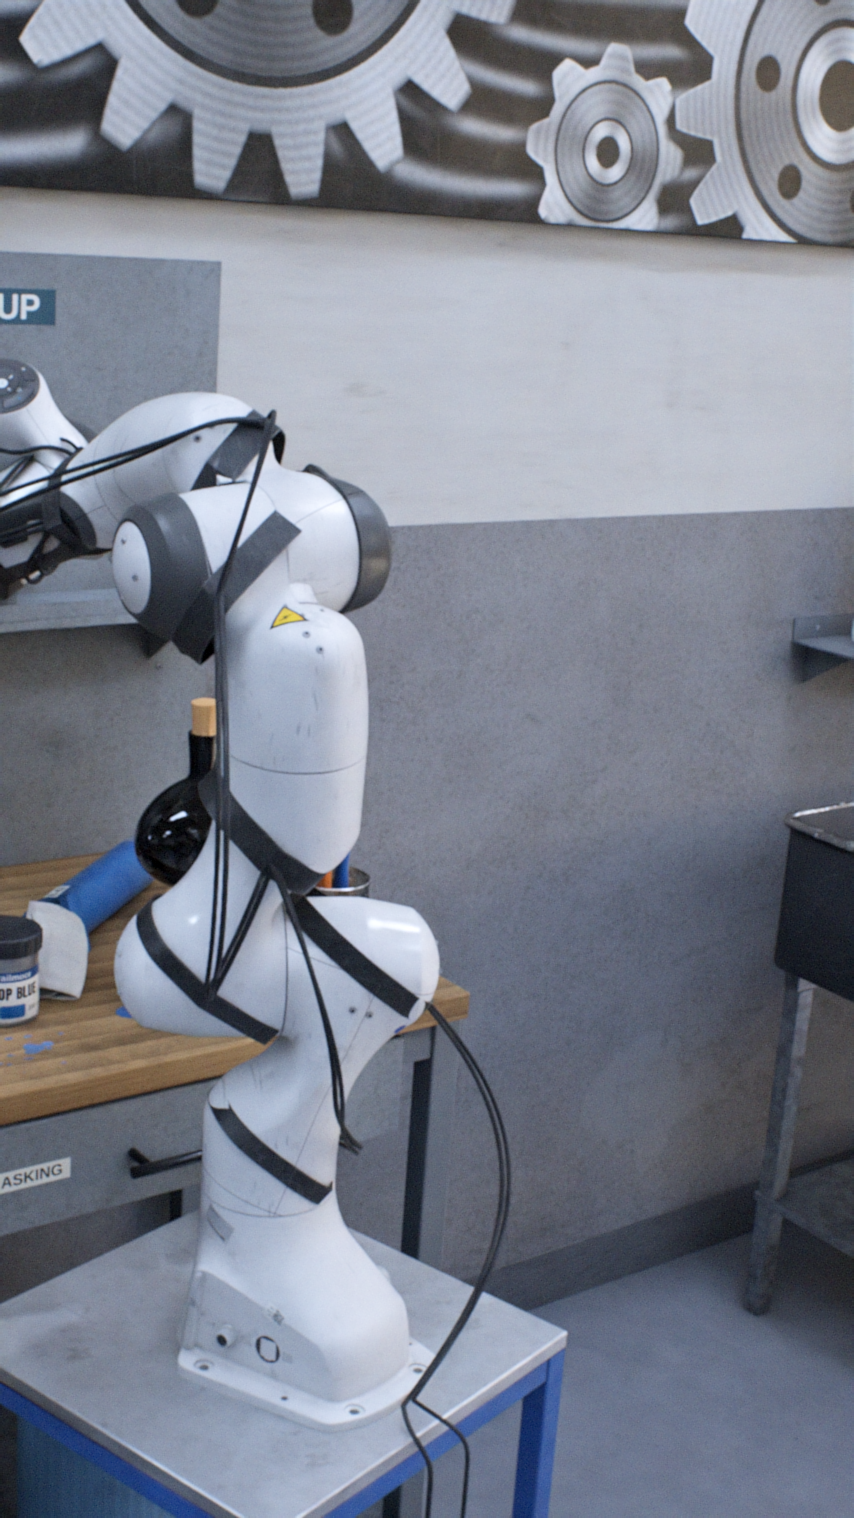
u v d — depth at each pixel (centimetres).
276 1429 147.6
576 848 287.2
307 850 141.8
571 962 292.9
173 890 148.2
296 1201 152.0
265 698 137.5
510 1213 299.3
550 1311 307.7
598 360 265.4
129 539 138.6
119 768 235.6
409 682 260.4
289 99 223.6
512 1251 301.9
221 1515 138.7
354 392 243.2
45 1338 157.5
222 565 137.5
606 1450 272.6
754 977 319.6
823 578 304.3
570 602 273.9
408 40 231.0
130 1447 144.3
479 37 236.8
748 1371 294.3
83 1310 161.9
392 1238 285.6
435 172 238.2
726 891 309.8
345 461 245.1
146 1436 145.6
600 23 247.1
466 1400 153.1
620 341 266.9
